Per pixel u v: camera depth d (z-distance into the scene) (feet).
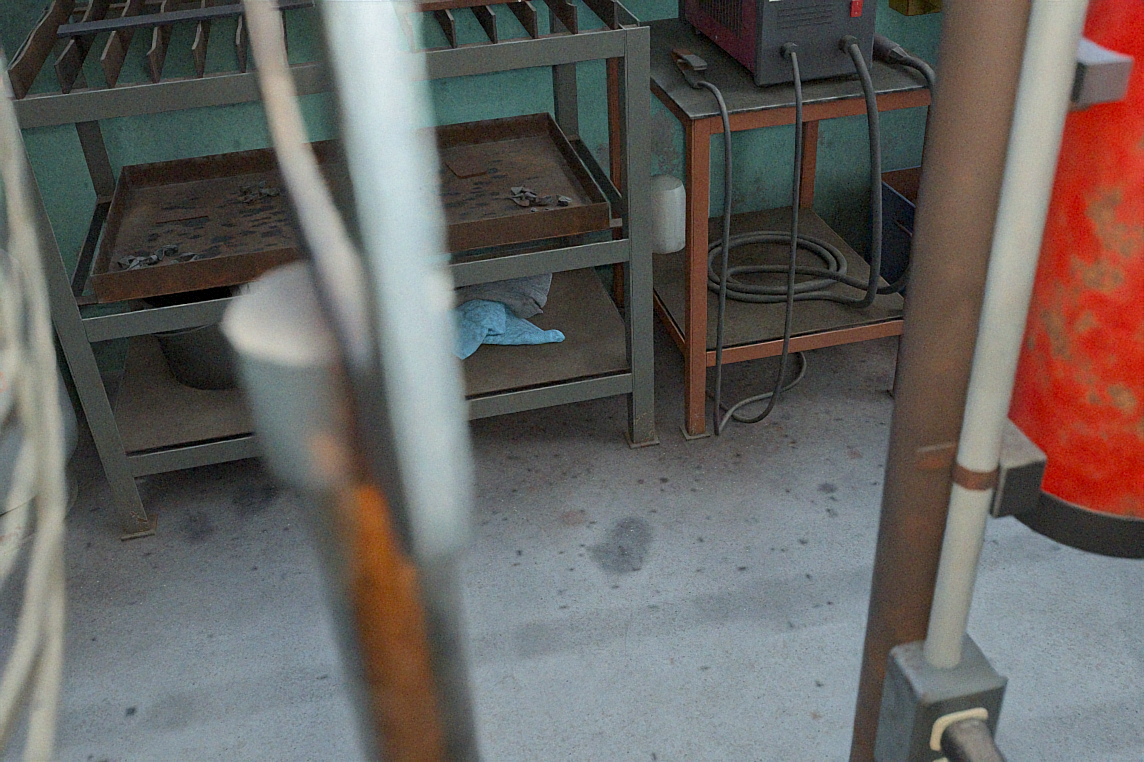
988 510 1.986
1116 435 1.956
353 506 0.818
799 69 5.933
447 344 0.783
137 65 6.878
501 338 6.828
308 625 5.675
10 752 5.093
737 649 5.388
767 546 5.994
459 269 5.931
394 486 0.567
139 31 6.780
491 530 6.223
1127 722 4.911
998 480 2.051
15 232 0.828
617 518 6.253
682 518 6.224
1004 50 1.619
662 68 6.423
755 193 8.298
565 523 6.240
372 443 0.647
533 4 7.221
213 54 6.943
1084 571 5.710
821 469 6.528
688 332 6.480
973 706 2.161
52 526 0.780
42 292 0.972
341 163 0.466
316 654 5.504
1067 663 5.208
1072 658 5.232
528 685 5.266
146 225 6.529
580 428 7.002
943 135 1.733
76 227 7.309
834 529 6.080
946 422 1.971
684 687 5.207
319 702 5.246
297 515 6.423
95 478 6.826
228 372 6.501
